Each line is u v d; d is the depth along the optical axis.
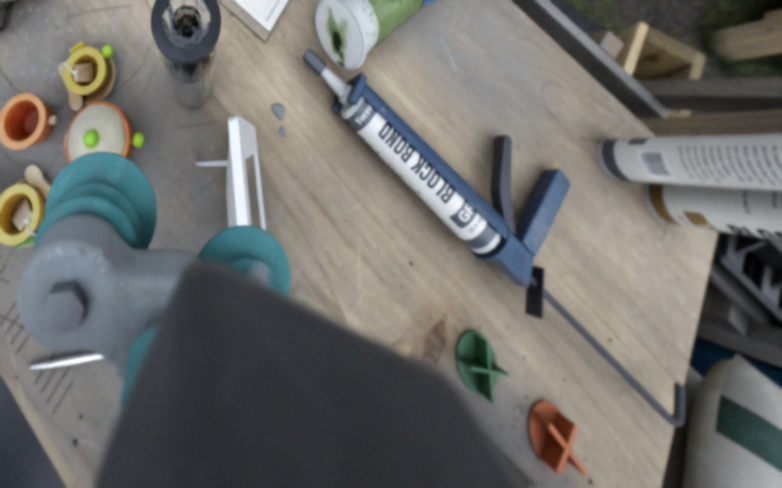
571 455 0.350
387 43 0.488
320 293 0.390
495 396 0.377
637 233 0.443
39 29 0.448
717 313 0.690
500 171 0.425
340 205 0.420
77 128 0.343
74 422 0.338
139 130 0.423
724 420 0.418
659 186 0.447
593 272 0.424
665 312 0.418
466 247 0.419
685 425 0.479
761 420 0.402
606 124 0.483
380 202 0.425
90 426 0.338
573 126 0.478
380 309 0.391
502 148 0.437
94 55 0.409
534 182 0.450
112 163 0.088
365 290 0.395
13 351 0.350
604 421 0.379
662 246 0.441
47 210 0.088
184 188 0.409
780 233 0.353
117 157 0.089
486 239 0.378
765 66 1.455
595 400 0.384
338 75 0.468
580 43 0.636
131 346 0.069
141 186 0.090
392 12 0.423
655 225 0.448
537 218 0.407
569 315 0.378
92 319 0.068
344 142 0.442
